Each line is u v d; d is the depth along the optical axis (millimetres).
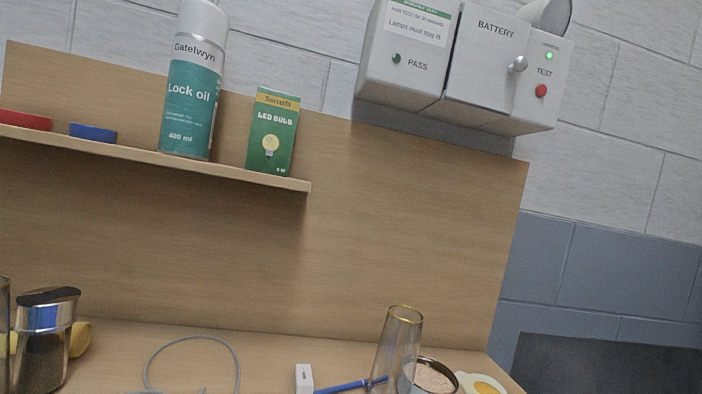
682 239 679
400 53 408
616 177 627
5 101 410
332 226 512
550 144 590
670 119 637
